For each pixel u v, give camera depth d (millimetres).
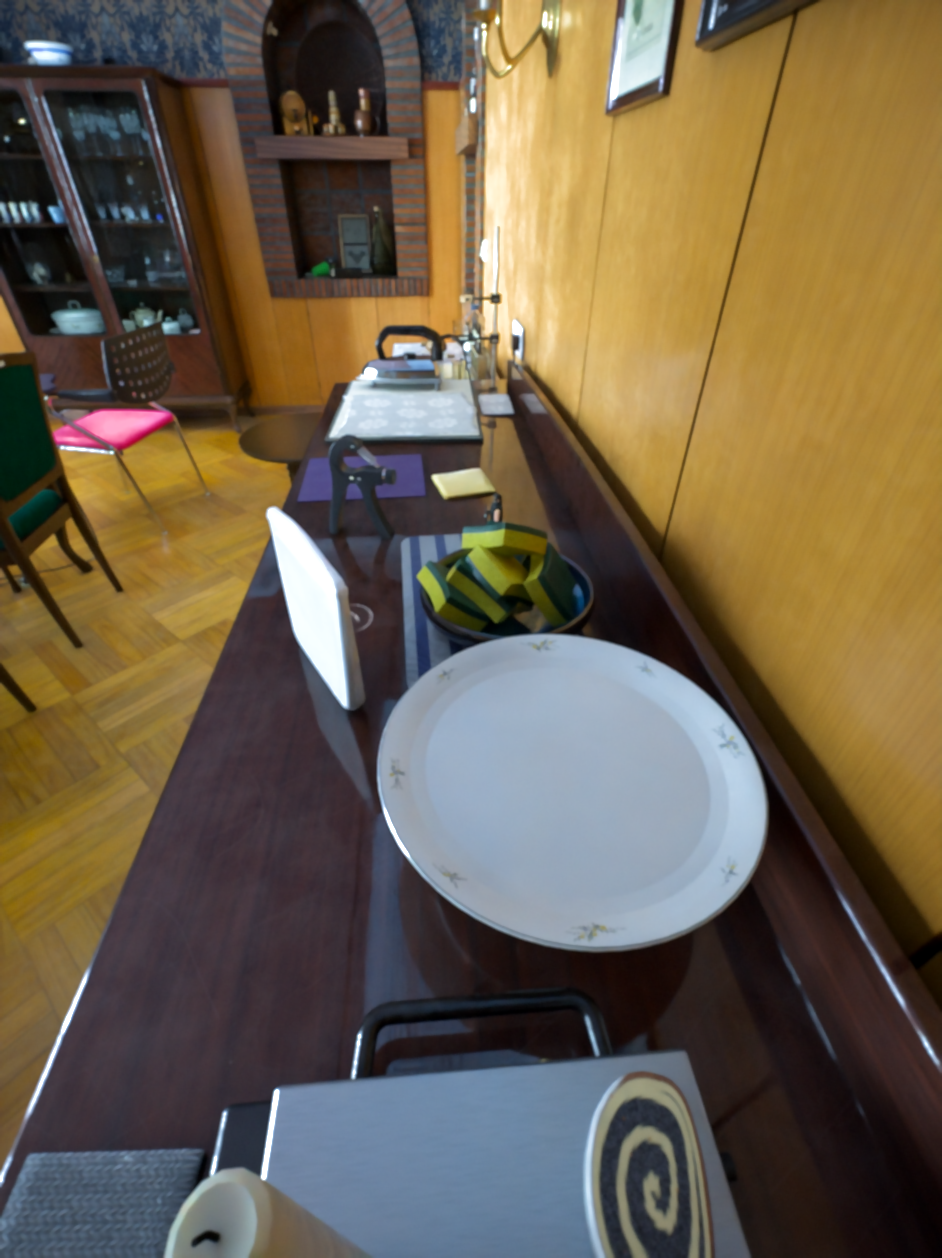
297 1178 285
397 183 3478
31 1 2933
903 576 347
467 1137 298
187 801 517
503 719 475
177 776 539
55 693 1897
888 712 364
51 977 1211
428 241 3691
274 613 748
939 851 331
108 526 2844
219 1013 384
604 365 901
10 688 1752
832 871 362
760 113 468
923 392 328
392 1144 295
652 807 407
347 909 439
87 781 1614
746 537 518
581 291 1010
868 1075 334
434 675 502
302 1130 300
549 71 1143
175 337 3527
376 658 676
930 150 316
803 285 426
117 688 1916
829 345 401
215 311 3532
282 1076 356
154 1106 345
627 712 481
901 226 337
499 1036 373
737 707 473
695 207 585
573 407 1101
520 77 1478
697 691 485
